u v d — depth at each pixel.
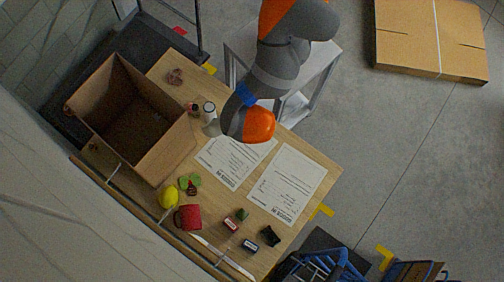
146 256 0.554
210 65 2.908
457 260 2.599
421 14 2.967
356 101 2.872
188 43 2.734
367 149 2.785
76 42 2.687
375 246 2.618
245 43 1.964
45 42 2.398
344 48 2.976
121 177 1.784
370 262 2.590
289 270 2.333
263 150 1.831
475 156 2.795
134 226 0.830
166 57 1.935
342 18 3.042
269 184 1.794
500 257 2.605
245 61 1.939
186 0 3.044
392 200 2.699
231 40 1.966
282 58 1.254
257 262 1.709
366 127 2.825
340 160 2.760
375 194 2.707
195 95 1.890
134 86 1.762
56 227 0.311
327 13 1.178
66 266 0.239
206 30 2.980
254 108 1.389
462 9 3.003
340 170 1.820
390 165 2.761
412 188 2.724
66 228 0.337
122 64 1.563
